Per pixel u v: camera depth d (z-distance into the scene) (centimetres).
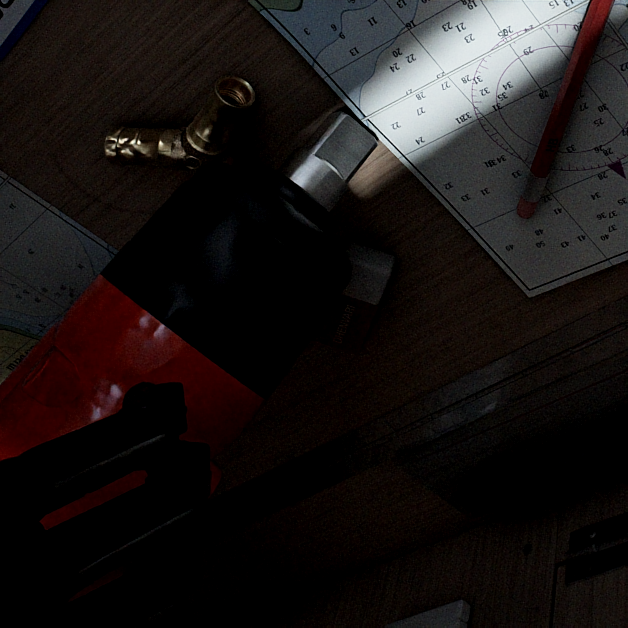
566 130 36.5
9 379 32.4
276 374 33.4
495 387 46.8
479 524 54.4
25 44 38.6
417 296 44.0
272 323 32.5
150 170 41.7
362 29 35.1
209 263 31.9
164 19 36.9
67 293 47.4
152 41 37.6
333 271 34.1
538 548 49.9
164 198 42.6
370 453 51.6
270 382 33.3
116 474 21.3
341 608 58.0
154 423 22.3
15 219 44.7
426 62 35.5
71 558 19.3
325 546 58.1
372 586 57.3
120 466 21.2
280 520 57.1
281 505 55.9
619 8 33.0
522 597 48.4
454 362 46.4
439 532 55.4
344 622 56.9
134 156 39.0
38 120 40.9
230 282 31.9
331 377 48.4
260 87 38.2
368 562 58.5
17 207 44.2
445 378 47.2
